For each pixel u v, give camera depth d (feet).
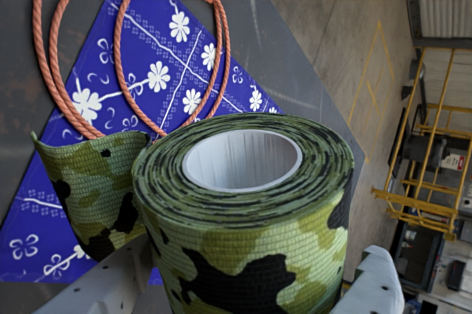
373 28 10.889
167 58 0.673
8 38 0.449
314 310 0.280
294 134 0.318
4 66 0.452
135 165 0.298
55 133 0.526
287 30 1.025
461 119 22.441
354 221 13.922
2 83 0.454
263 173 0.353
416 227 25.574
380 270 0.295
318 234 0.237
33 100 0.492
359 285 0.276
